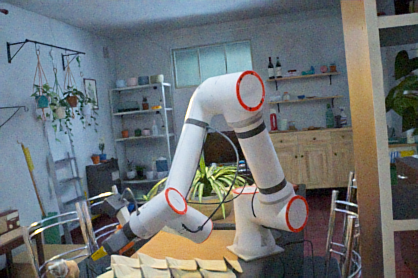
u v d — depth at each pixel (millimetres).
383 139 866
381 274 915
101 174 4699
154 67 5615
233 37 5332
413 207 951
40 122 3904
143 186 5761
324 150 4768
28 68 3783
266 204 1208
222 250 1409
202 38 5431
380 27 854
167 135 5246
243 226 1328
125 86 5521
